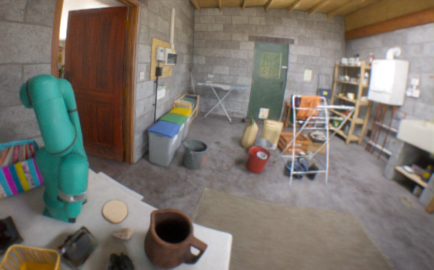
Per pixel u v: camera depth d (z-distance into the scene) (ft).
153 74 6.371
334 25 6.662
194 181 4.629
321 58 7.504
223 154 6.300
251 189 3.809
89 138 5.699
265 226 2.229
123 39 5.195
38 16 2.143
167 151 5.367
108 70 5.352
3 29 1.613
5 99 1.717
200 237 0.938
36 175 1.294
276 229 2.019
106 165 5.271
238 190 3.896
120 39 5.206
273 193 3.341
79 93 5.543
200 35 12.520
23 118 2.001
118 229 1.019
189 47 11.768
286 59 9.144
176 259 0.593
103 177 1.872
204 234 0.968
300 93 8.509
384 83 2.653
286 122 8.350
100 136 5.600
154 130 5.584
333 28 6.738
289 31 8.818
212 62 12.124
